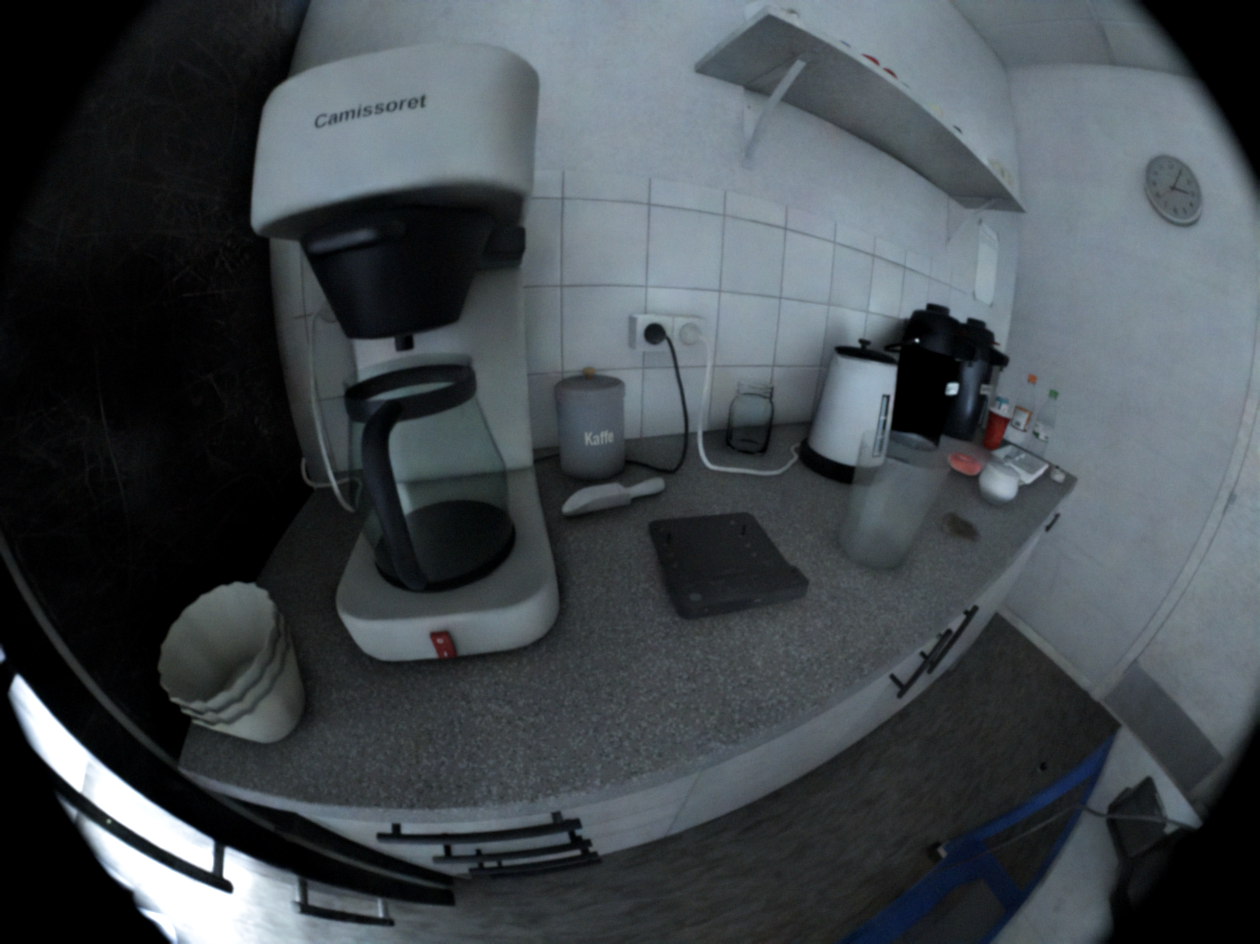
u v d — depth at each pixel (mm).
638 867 587
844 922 353
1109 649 625
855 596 363
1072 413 909
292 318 440
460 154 155
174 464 198
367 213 154
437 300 223
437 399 243
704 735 234
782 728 246
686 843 652
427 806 158
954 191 706
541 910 447
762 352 766
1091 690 650
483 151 162
